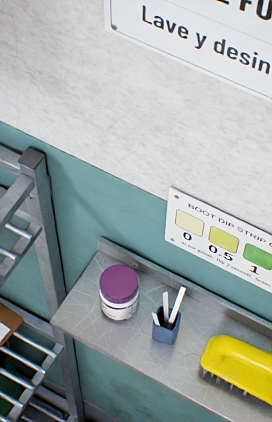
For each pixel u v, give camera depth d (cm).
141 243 114.3
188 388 110.1
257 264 100.7
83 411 203.5
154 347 113.0
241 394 109.7
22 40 89.8
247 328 114.5
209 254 105.2
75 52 86.4
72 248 128.4
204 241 103.1
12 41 90.9
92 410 200.7
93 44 83.6
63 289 141.3
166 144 91.2
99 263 119.4
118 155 98.6
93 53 84.9
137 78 84.3
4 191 120.8
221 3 68.9
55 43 87.0
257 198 90.3
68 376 175.9
